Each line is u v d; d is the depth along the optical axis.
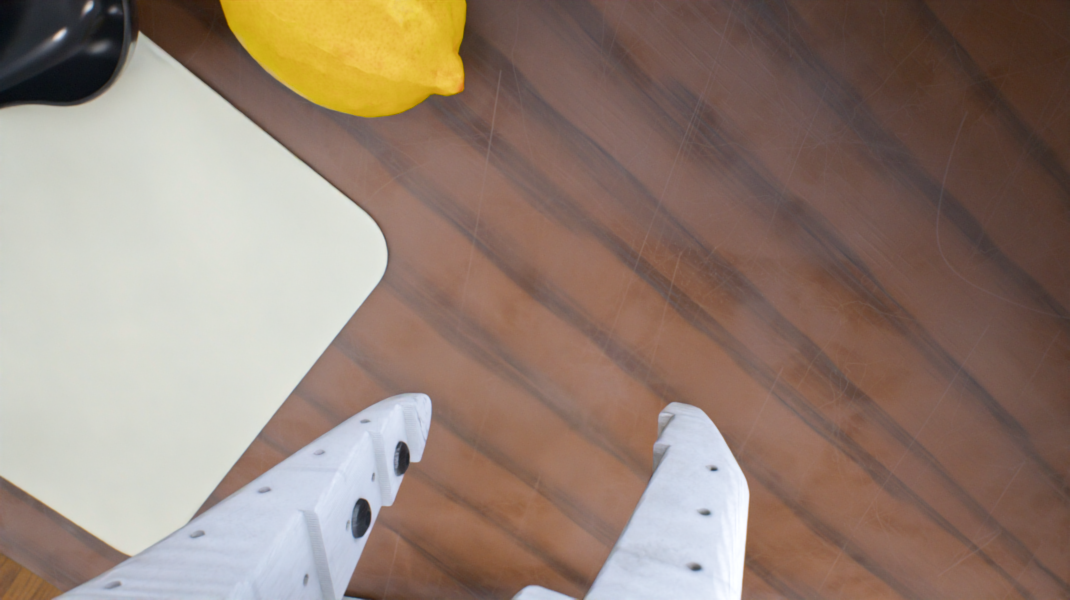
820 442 0.237
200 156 0.219
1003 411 0.224
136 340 0.252
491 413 0.248
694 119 0.198
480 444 0.255
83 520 0.293
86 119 0.219
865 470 0.240
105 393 0.264
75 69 0.206
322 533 0.084
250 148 0.216
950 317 0.213
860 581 0.260
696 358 0.230
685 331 0.226
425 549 0.279
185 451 0.271
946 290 0.210
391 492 0.105
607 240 0.216
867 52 0.186
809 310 0.218
